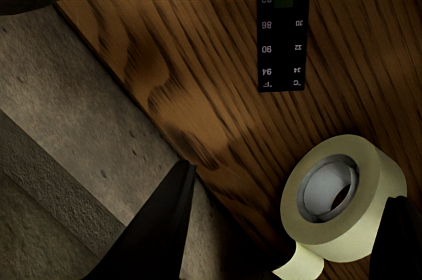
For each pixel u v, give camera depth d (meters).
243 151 0.300
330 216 0.270
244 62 0.260
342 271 0.377
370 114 0.282
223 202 0.329
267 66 0.261
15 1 0.113
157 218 0.075
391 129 0.289
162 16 0.244
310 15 0.244
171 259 0.074
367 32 0.250
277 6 0.240
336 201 0.328
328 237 0.261
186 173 0.086
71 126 0.232
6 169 0.197
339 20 0.245
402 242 0.079
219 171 0.311
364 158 0.269
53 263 0.197
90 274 0.065
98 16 0.244
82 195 0.230
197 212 0.311
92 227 0.230
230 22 0.246
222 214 0.341
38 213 0.200
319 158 0.290
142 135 0.282
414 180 0.316
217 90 0.272
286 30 0.248
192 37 0.251
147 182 0.272
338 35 0.251
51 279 0.194
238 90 0.272
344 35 0.251
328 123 0.286
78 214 0.224
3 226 0.182
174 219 0.076
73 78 0.244
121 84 0.273
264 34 0.250
